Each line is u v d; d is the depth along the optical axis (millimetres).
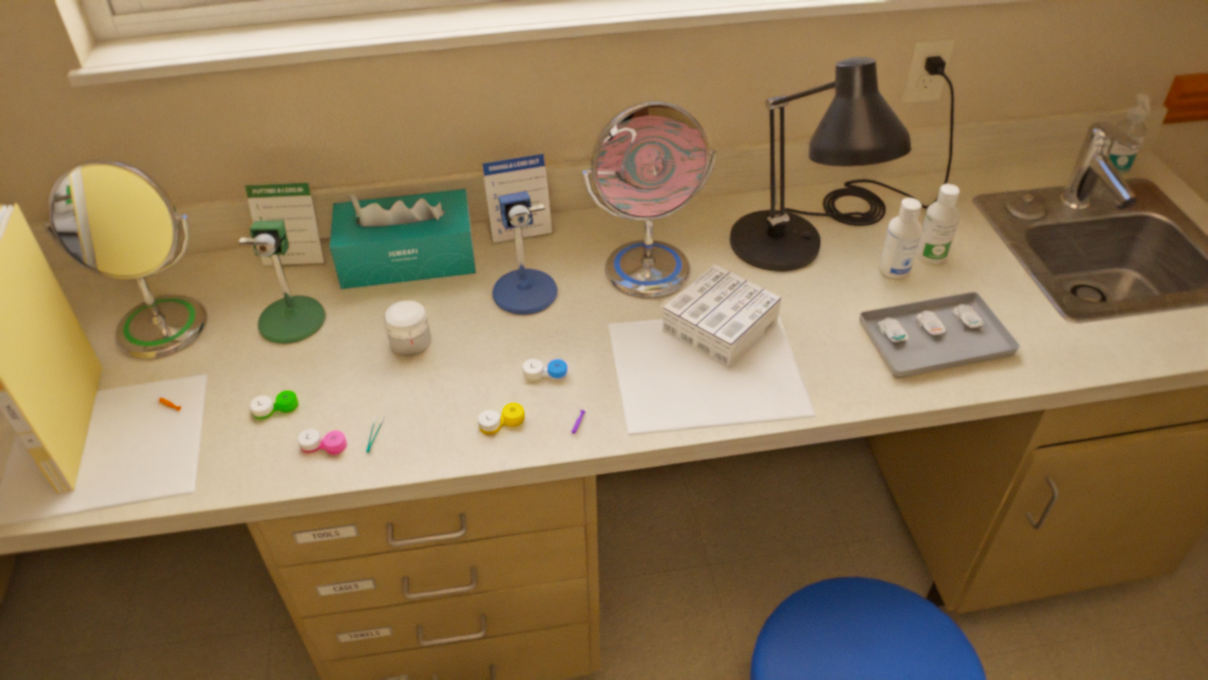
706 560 1980
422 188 1534
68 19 1283
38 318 1164
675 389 1306
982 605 1746
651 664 1811
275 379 1331
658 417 1268
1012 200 1605
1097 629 1842
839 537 2016
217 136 1428
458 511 1276
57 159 1407
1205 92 1641
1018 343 1337
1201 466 1534
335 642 1457
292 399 1280
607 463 1231
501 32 1370
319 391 1313
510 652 1567
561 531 1348
